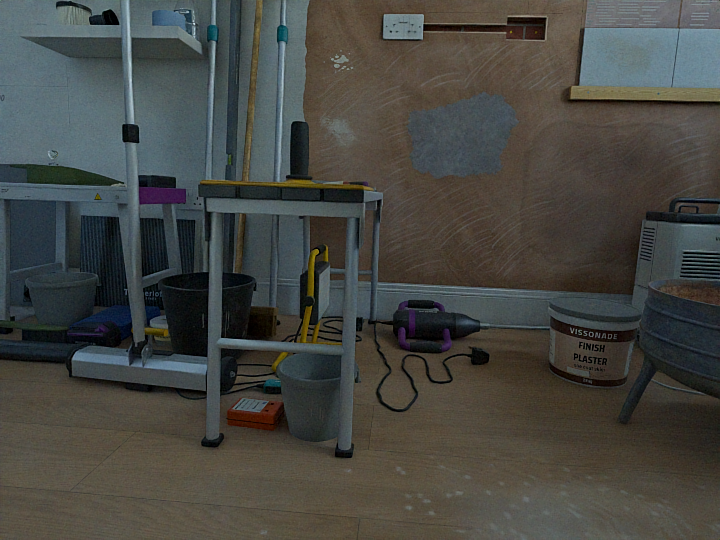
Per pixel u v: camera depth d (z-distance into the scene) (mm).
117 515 685
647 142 1645
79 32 1518
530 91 1652
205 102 1753
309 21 1678
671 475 837
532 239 1729
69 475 775
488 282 1767
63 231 1687
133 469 798
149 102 1770
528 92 1653
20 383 1122
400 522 692
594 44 1603
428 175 1725
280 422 978
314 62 1698
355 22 1665
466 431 968
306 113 1728
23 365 1233
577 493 776
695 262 1428
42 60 1780
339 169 1749
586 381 1221
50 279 1606
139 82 1762
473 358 1351
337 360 1009
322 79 1705
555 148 1673
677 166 1649
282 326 1673
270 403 991
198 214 1821
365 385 1183
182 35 1520
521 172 1696
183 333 1241
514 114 1668
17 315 1663
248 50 1711
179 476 783
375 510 716
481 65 1652
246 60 1717
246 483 771
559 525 698
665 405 1128
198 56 1693
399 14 1642
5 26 1772
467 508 728
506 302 1755
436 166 1718
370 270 1710
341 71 1695
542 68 1637
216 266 852
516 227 1727
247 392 1117
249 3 1686
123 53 990
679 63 1590
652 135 1640
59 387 1108
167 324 1399
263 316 1510
